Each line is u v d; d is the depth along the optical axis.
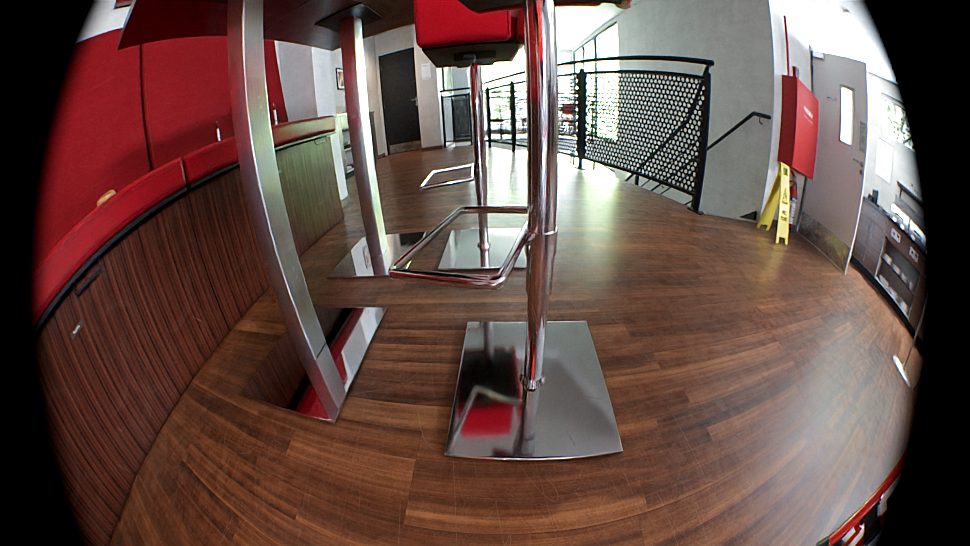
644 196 2.007
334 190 1.802
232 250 0.883
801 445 0.257
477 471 0.484
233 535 0.279
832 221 0.864
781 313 0.660
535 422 0.549
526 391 0.618
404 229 1.592
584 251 1.206
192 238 0.633
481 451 0.506
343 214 2.072
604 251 1.197
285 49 1.439
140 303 0.361
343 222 1.881
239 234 0.925
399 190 2.506
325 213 1.701
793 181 1.221
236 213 0.894
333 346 0.778
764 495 0.249
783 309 0.674
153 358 0.407
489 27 0.692
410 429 0.566
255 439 0.492
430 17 0.670
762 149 1.395
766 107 1.188
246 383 0.641
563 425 0.534
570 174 2.647
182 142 0.668
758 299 0.769
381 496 0.437
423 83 4.909
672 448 0.440
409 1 0.816
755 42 1.022
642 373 0.623
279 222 0.572
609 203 1.812
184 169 0.525
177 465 0.330
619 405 0.562
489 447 0.512
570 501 0.412
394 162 4.530
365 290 1.060
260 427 0.524
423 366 0.721
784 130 1.091
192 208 0.619
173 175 0.460
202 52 0.641
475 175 1.120
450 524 0.400
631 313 0.824
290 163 1.276
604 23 4.456
